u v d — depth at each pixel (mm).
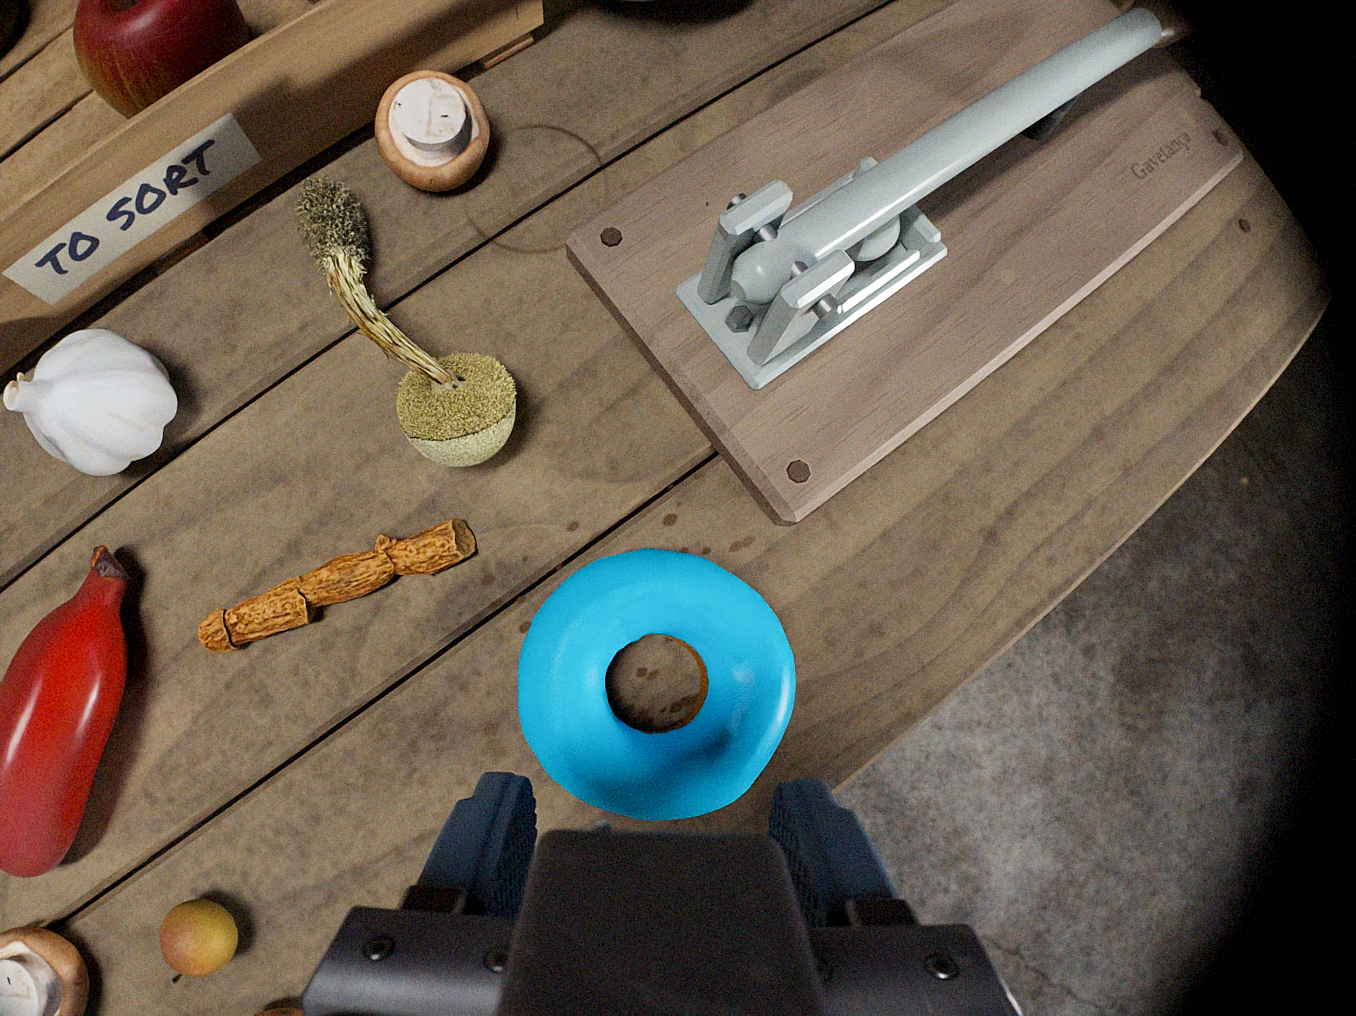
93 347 248
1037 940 963
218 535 275
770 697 229
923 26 290
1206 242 293
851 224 220
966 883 982
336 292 271
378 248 295
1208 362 282
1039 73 230
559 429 280
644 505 287
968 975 83
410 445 280
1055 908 971
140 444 258
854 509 273
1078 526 271
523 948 67
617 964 64
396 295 293
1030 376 282
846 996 82
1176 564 1058
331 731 274
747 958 64
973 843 992
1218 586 1050
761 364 254
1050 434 277
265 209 299
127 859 253
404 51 272
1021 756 1012
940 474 275
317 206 275
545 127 303
